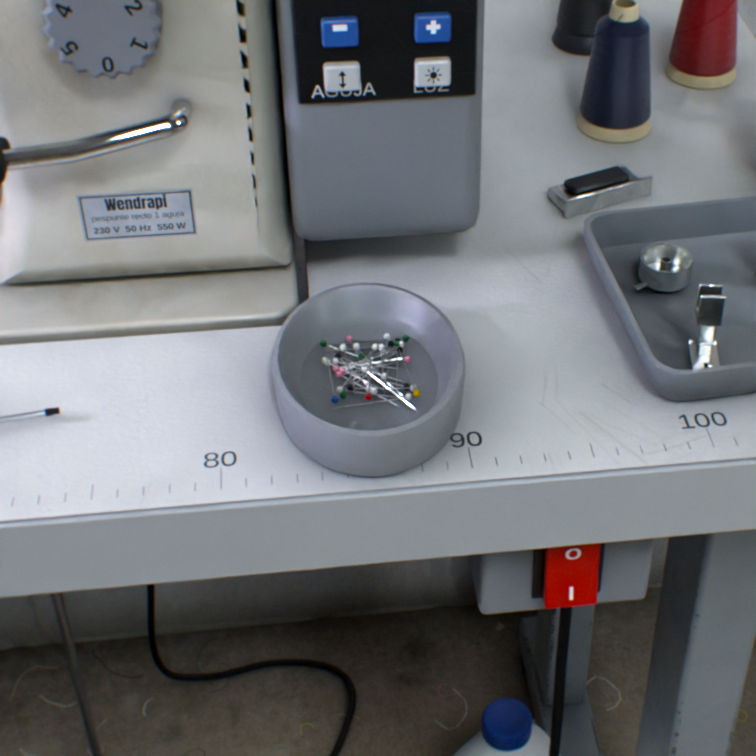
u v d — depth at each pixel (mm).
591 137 760
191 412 577
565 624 806
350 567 1421
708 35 788
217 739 1344
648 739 889
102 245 621
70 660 1053
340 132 593
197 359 605
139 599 1408
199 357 606
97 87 573
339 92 579
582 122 764
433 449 552
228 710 1370
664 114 782
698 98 798
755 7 1086
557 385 594
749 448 565
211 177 607
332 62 570
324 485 544
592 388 593
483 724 1080
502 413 580
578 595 620
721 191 719
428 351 593
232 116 590
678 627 792
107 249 623
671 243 673
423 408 564
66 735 1345
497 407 583
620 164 739
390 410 563
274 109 597
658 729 859
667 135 764
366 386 575
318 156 599
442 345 587
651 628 1460
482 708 1377
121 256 626
